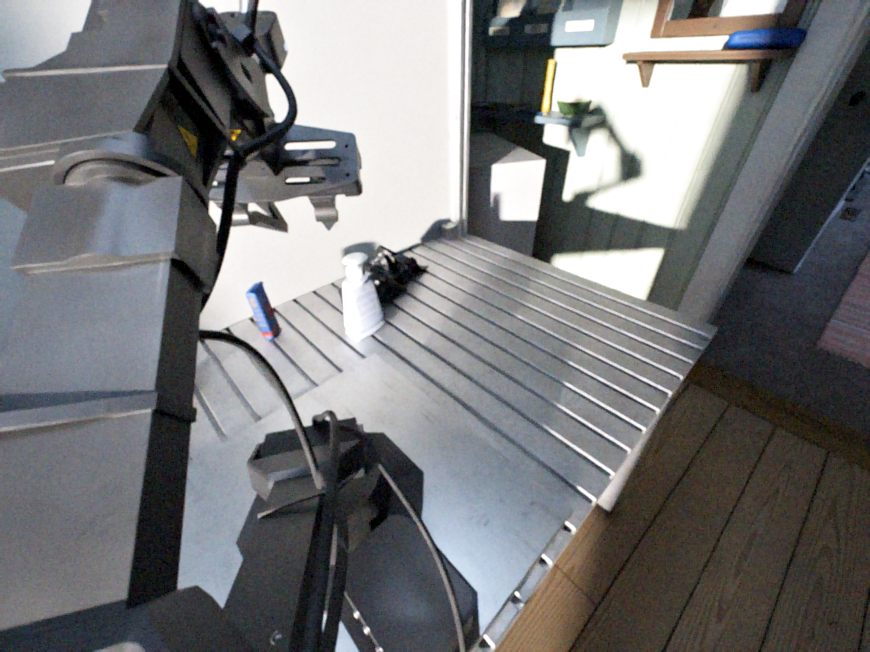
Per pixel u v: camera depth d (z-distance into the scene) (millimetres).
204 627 90
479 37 1617
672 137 1240
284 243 764
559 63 1412
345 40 681
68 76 143
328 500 162
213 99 175
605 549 1046
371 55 725
